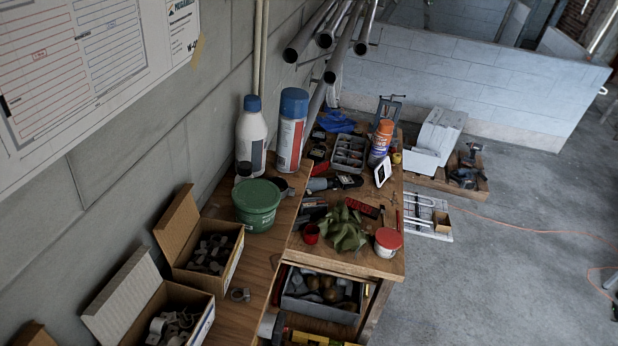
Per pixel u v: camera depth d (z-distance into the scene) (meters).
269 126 1.214
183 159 0.611
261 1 0.774
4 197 0.294
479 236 2.869
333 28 1.278
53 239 0.359
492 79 3.826
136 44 0.417
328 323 1.831
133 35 0.408
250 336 0.550
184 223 0.596
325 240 1.406
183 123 0.581
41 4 0.288
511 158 3.937
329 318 1.816
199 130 0.651
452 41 3.681
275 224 0.743
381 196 1.672
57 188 0.349
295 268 2.054
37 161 0.318
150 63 0.453
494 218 3.075
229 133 0.819
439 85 3.964
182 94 0.556
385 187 1.731
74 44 0.329
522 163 3.885
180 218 0.584
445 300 2.338
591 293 2.563
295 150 0.848
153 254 0.581
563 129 3.998
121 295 0.459
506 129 4.117
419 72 3.922
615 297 2.566
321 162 1.713
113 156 0.423
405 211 2.934
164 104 0.510
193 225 0.624
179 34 0.506
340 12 1.466
